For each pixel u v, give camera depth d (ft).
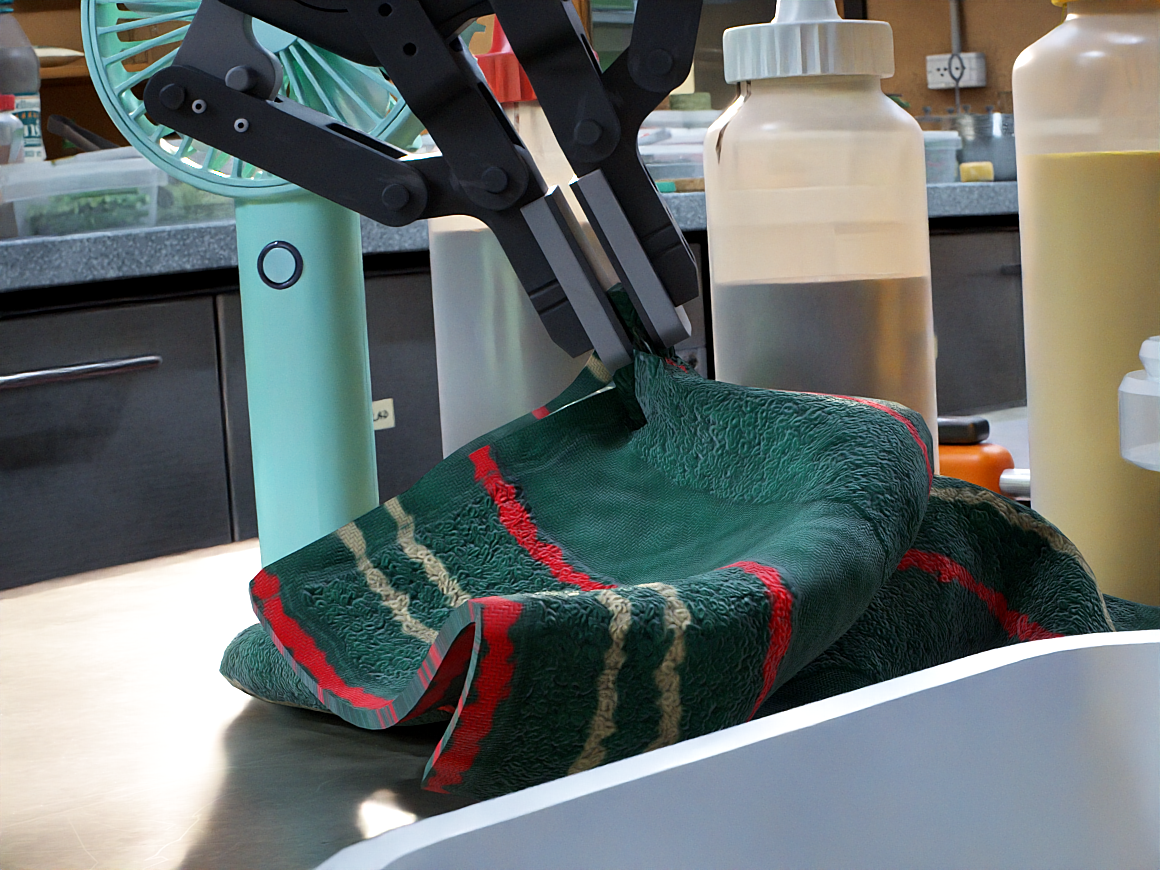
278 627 1.432
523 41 1.436
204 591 2.339
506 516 1.494
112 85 1.878
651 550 1.474
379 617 1.446
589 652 1.234
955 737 0.989
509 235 1.508
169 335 6.579
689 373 1.545
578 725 1.250
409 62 1.439
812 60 2.047
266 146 1.472
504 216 1.504
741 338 2.115
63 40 16.954
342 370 1.914
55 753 1.641
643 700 1.253
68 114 17.100
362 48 1.457
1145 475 1.913
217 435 6.761
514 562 1.477
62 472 6.355
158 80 1.457
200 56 1.476
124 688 1.862
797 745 0.916
